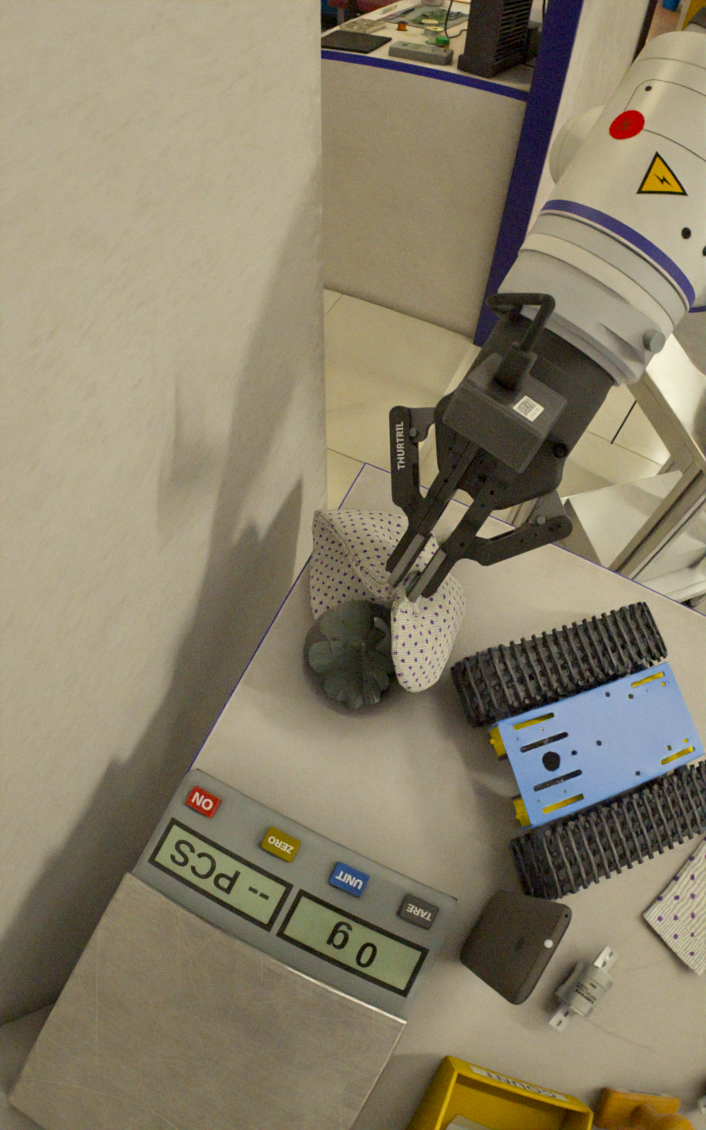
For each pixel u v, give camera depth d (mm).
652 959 351
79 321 221
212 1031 287
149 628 402
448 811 401
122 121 184
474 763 417
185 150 225
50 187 172
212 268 290
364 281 1704
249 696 435
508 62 1061
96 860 460
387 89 1152
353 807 402
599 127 252
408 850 389
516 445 240
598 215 249
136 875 339
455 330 1711
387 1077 317
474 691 399
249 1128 260
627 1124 282
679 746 377
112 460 286
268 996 299
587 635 410
